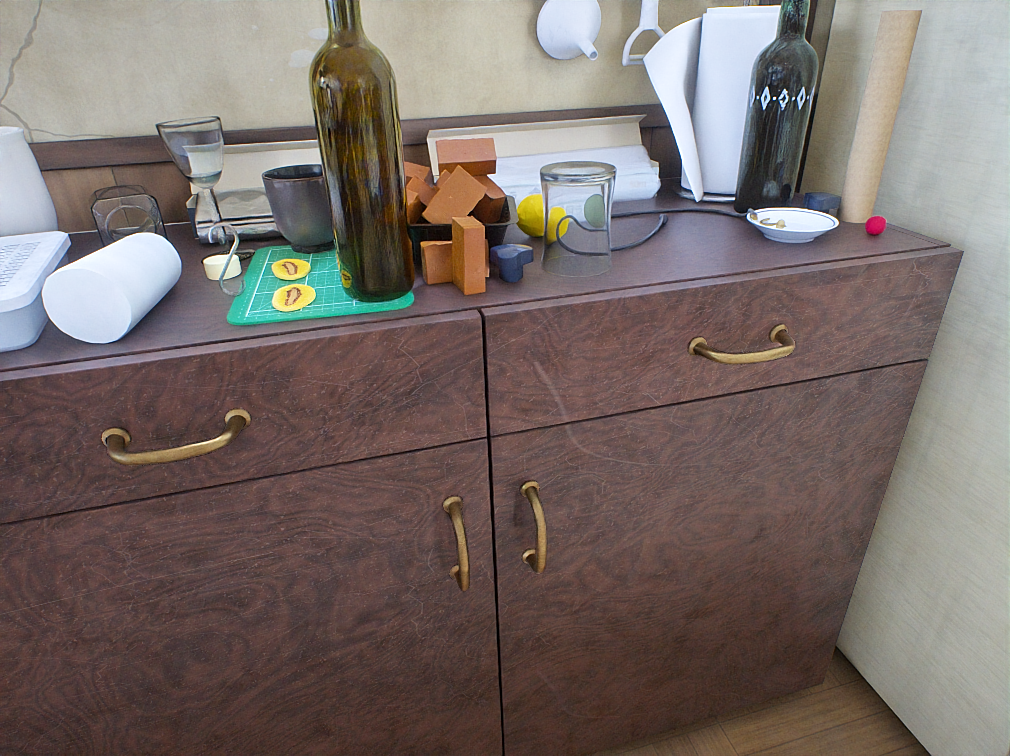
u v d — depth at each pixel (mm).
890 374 801
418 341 605
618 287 661
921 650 1015
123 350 560
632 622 888
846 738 1103
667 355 693
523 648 851
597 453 730
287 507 650
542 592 811
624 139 1002
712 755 1084
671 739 1109
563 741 976
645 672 952
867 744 1093
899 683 1071
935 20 833
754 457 803
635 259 736
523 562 777
